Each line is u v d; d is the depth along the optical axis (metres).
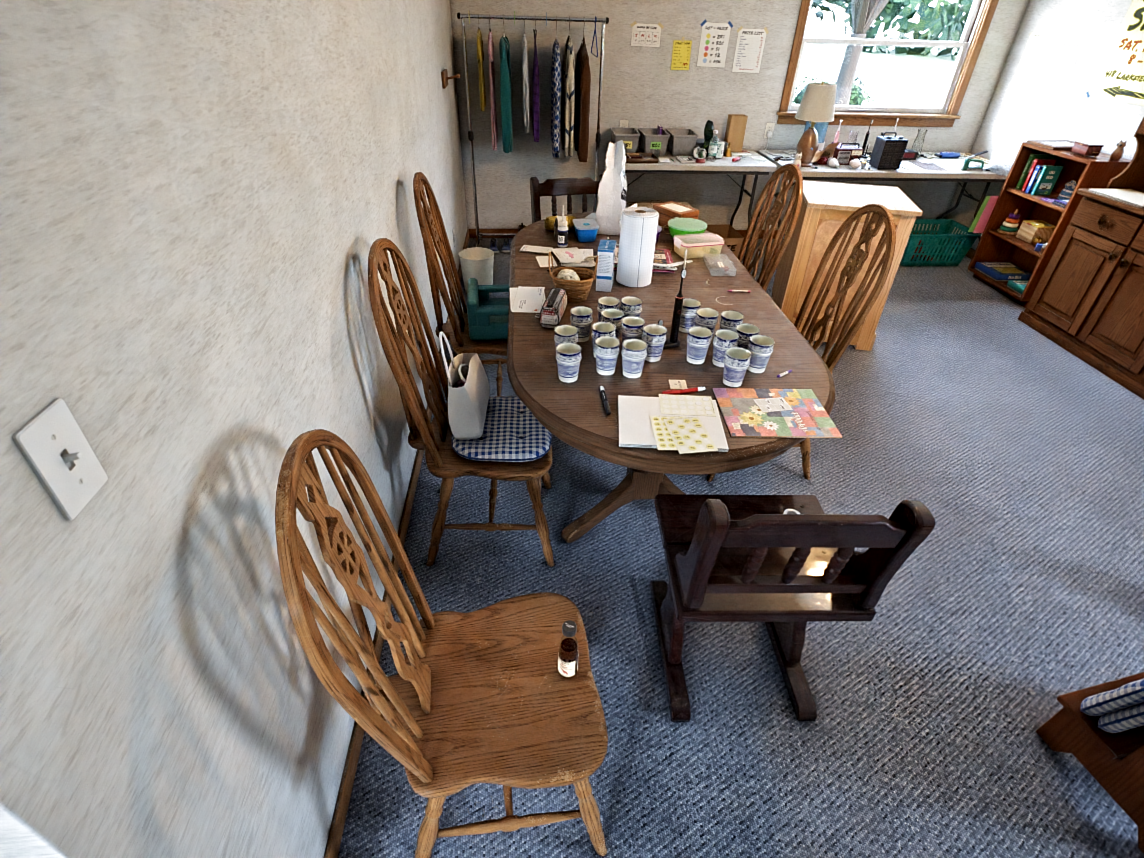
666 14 4.294
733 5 4.292
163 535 0.792
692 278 2.480
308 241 1.345
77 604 0.640
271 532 1.121
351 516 1.099
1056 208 3.886
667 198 5.063
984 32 4.499
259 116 1.108
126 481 0.721
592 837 1.391
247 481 1.030
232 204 0.998
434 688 1.297
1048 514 2.466
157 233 0.793
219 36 0.967
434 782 1.141
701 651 1.896
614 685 1.793
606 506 2.284
